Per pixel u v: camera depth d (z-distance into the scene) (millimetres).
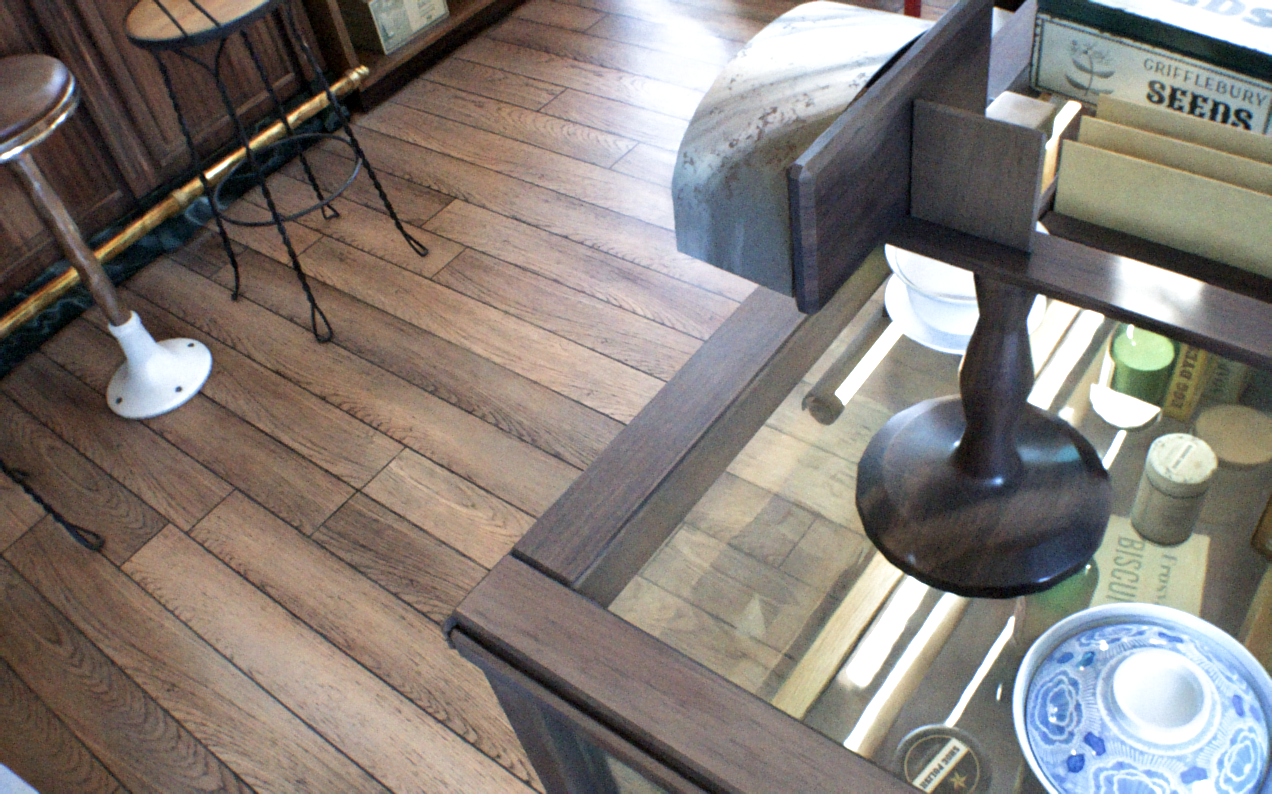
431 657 1852
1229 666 439
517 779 1677
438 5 3210
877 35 467
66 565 2122
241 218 2874
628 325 2346
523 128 2954
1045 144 429
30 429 2424
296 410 2325
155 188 2727
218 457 2265
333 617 1940
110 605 2035
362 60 3148
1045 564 552
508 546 1990
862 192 450
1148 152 656
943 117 450
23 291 2542
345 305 2545
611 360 2280
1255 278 624
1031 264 466
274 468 2217
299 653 1898
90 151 2558
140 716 1854
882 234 484
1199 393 1317
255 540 2092
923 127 460
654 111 2911
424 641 1877
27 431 2421
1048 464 581
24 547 2174
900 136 460
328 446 2236
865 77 444
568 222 2630
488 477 2112
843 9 497
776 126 444
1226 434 1517
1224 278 628
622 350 2296
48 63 1949
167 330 2592
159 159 2710
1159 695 425
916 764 773
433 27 3221
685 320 2329
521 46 3279
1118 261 459
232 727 1814
